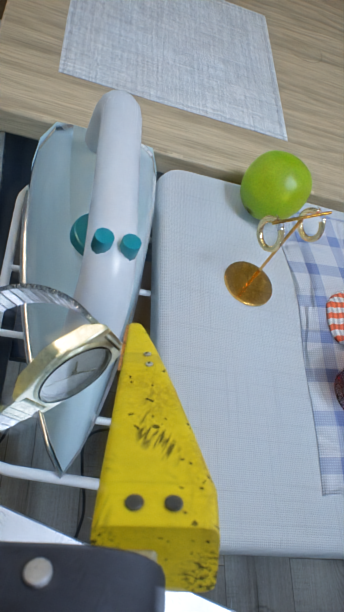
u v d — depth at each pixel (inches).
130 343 7.26
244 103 24.86
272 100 25.84
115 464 5.11
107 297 11.62
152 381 6.42
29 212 16.74
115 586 3.96
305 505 15.35
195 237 19.36
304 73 28.40
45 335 14.08
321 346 18.66
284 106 26.01
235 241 19.98
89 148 16.59
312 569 51.38
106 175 12.72
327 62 29.97
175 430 5.58
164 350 16.46
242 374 16.95
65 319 12.84
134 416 5.79
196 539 4.59
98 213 12.17
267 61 27.62
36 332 14.69
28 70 20.84
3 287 7.83
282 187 19.14
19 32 21.85
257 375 17.14
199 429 15.42
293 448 16.19
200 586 4.98
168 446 5.35
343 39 32.24
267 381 17.15
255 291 18.86
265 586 48.98
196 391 16.04
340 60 30.66
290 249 20.72
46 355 6.84
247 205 20.01
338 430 17.05
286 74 27.68
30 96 20.12
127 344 7.24
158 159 21.47
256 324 18.23
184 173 20.95
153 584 4.13
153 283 18.22
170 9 26.91
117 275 11.62
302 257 20.73
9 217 25.82
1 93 19.66
